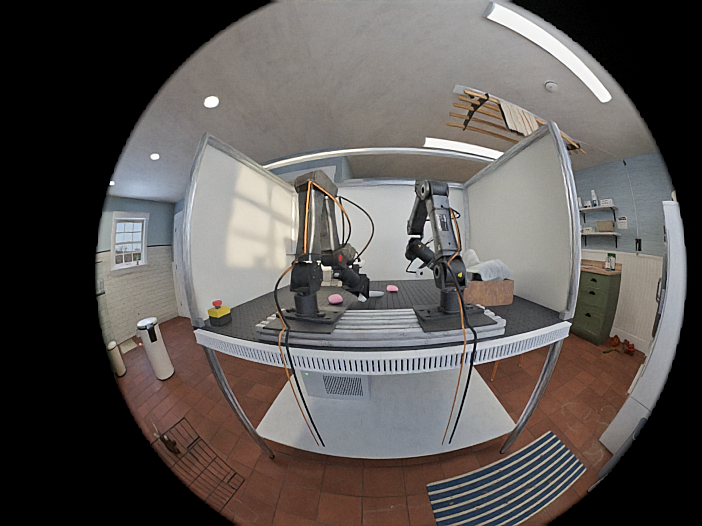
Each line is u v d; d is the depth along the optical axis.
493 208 0.940
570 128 0.799
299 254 0.439
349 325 0.457
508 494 0.238
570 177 0.357
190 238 0.359
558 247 0.492
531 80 0.509
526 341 0.380
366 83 0.900
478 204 1.117
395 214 1.295
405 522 0.220
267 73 0.509
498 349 0.375
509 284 0.644
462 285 0.471
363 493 0.403
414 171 2.841
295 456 0.564
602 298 1.094
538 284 0.617
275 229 1.023
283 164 0.792
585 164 1.241
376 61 0.661
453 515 0.221
